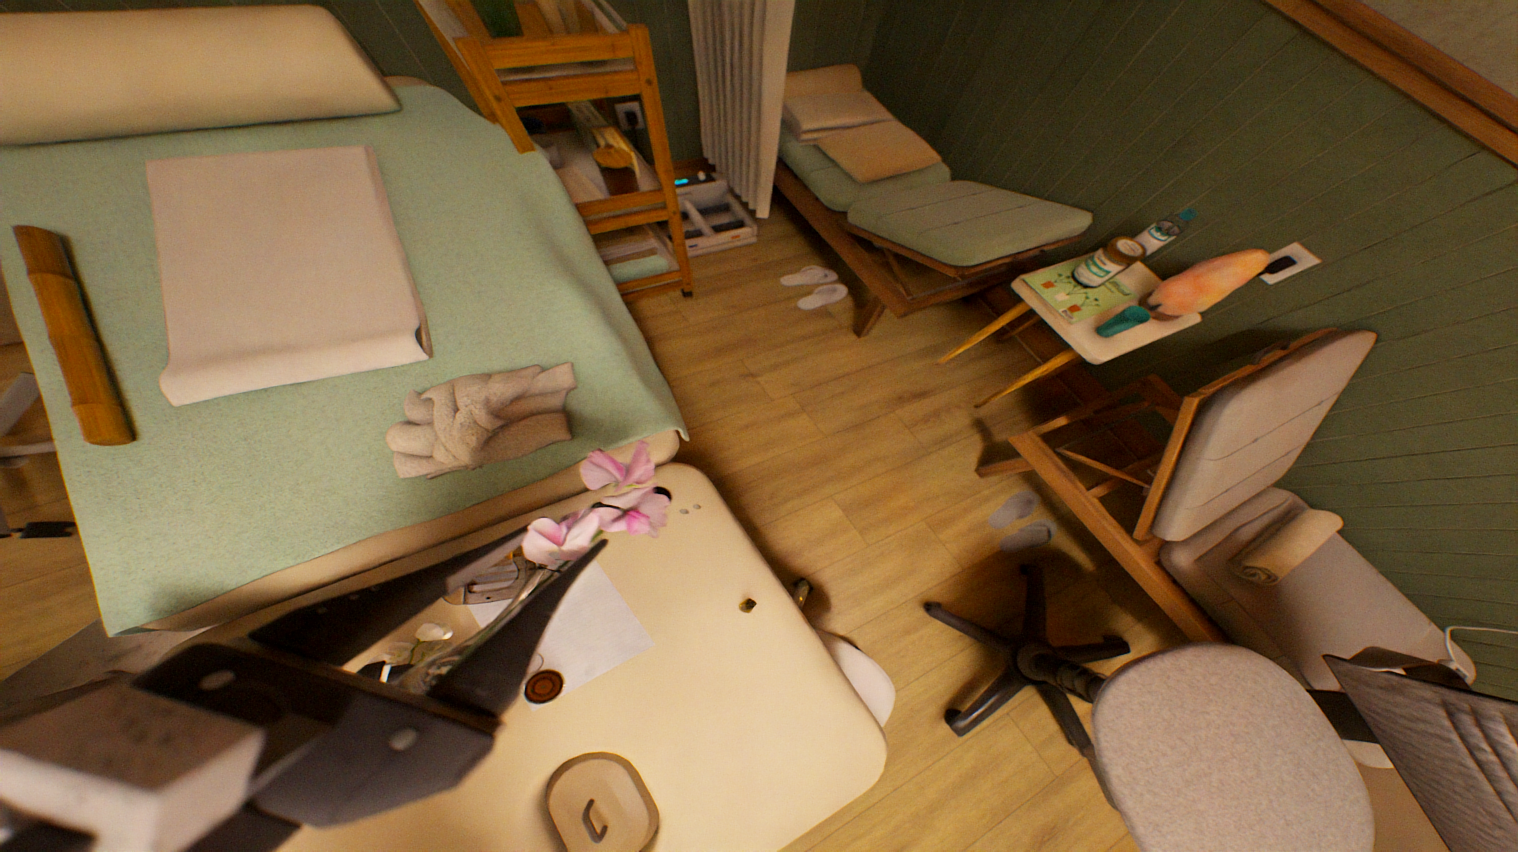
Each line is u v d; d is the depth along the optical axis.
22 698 0.534
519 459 0.539
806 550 1.151
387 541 0.490
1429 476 0.873
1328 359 0.713
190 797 0.072
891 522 1.216
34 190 0.578
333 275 0.589
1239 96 0.794
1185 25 0.799
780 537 1.154
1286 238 0.848
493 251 0.649
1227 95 0.806
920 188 1.234
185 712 0.077
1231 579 0.908
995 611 1.164
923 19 1.182
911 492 1.259
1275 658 0.864
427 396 0.485
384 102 0.680
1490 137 0.617
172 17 0.545
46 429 0.998
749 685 0.487
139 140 0.631
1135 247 0.885
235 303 0.554
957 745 1.030
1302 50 0.710
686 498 0.556
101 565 0.439
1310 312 0.880
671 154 1.438
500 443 0.502
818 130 1.212
